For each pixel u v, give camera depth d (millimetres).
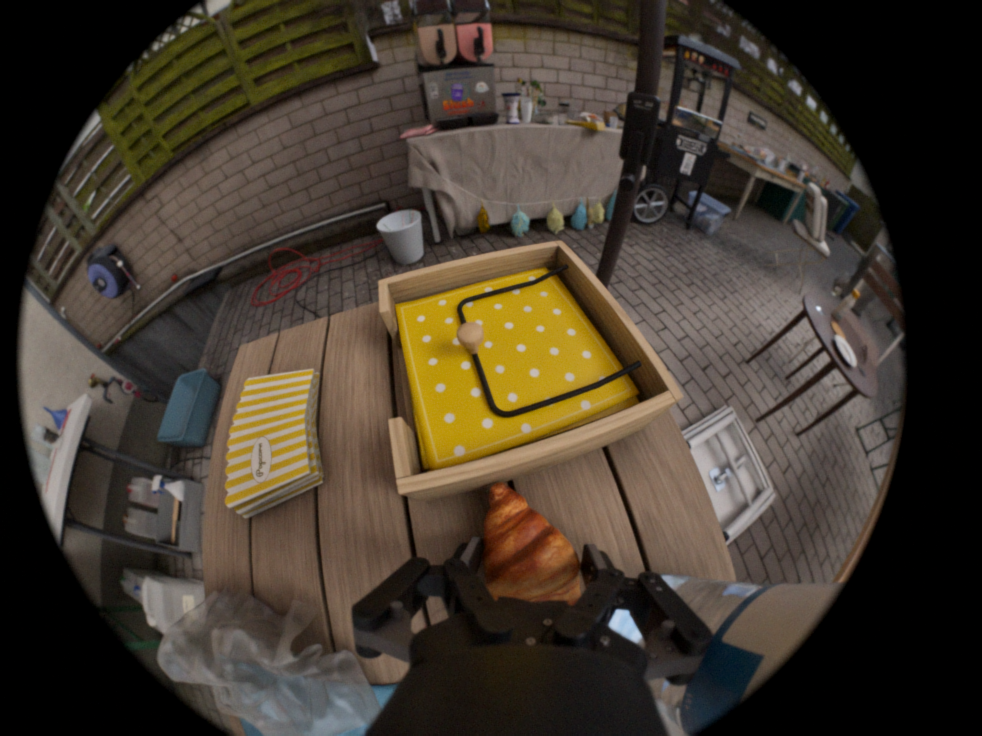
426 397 197
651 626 61
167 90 607
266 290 1784
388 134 1589
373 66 1104
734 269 1383
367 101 1334
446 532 172
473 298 245
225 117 1069
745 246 1568
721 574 110
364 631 64
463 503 184
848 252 1652
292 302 1616
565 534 161
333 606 139
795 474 590
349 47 1002
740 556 513
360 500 191
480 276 264
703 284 1310
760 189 2033
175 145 994
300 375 248
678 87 830
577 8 829
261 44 726
